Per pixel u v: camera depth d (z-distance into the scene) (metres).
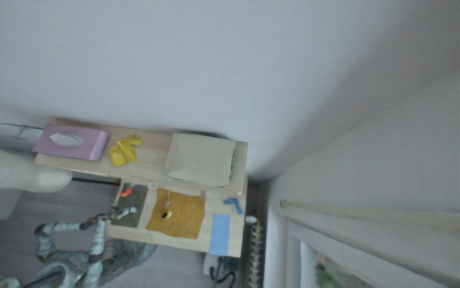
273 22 0.229
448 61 0.249
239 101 0.426
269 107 0.434
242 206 1.431
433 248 0.261
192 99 0.447
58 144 0.664
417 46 0.234
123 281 1.902
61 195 2.211
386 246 0.340
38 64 0.391
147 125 0.685
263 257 1.530
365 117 0.418
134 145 0.715
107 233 1.370
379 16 0.205
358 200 0.433
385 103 0.358
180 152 0.613
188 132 0.699
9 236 2.057
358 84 0.316
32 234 2.063
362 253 0.545
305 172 0.803
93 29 0.279
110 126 0.745
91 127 0.744
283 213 1.079
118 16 0.251
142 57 0.325
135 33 0.275
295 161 0.914
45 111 0.689
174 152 0.614
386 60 0.261
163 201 1.447
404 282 0.406
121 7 0.237
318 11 0.209
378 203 0.371
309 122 0.481
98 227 1.071
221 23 0.240
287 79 0.329
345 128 0.486
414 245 0.288
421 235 0.279
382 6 0.195
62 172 1.291
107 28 0.273
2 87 0.531
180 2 0.221
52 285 1.041
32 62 0.387
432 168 0.276
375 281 0.485
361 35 0.230
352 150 0.481
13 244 2.029
